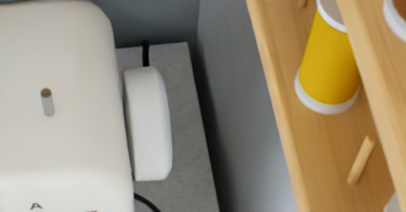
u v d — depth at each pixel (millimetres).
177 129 775
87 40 457
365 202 289
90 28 463
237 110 679
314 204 288
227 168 759
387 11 211
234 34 658
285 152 308
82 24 462
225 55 708
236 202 729
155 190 738
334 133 305
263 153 594
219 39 730
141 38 865
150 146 458
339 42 275
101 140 424
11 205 416
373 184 294
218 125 785
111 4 811
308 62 296
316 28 281
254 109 610
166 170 471
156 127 456
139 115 456
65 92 433
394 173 197
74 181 409
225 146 757
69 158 411
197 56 878
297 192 296
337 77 291
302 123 306
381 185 294
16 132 418
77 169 409
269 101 558
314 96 305
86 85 439
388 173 296
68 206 427
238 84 663
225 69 716
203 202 735
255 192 638
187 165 754
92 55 453
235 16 646
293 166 298
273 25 331
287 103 311
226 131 743
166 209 729
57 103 429
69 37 453
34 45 448
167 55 821
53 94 432
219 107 768
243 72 637
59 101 429
